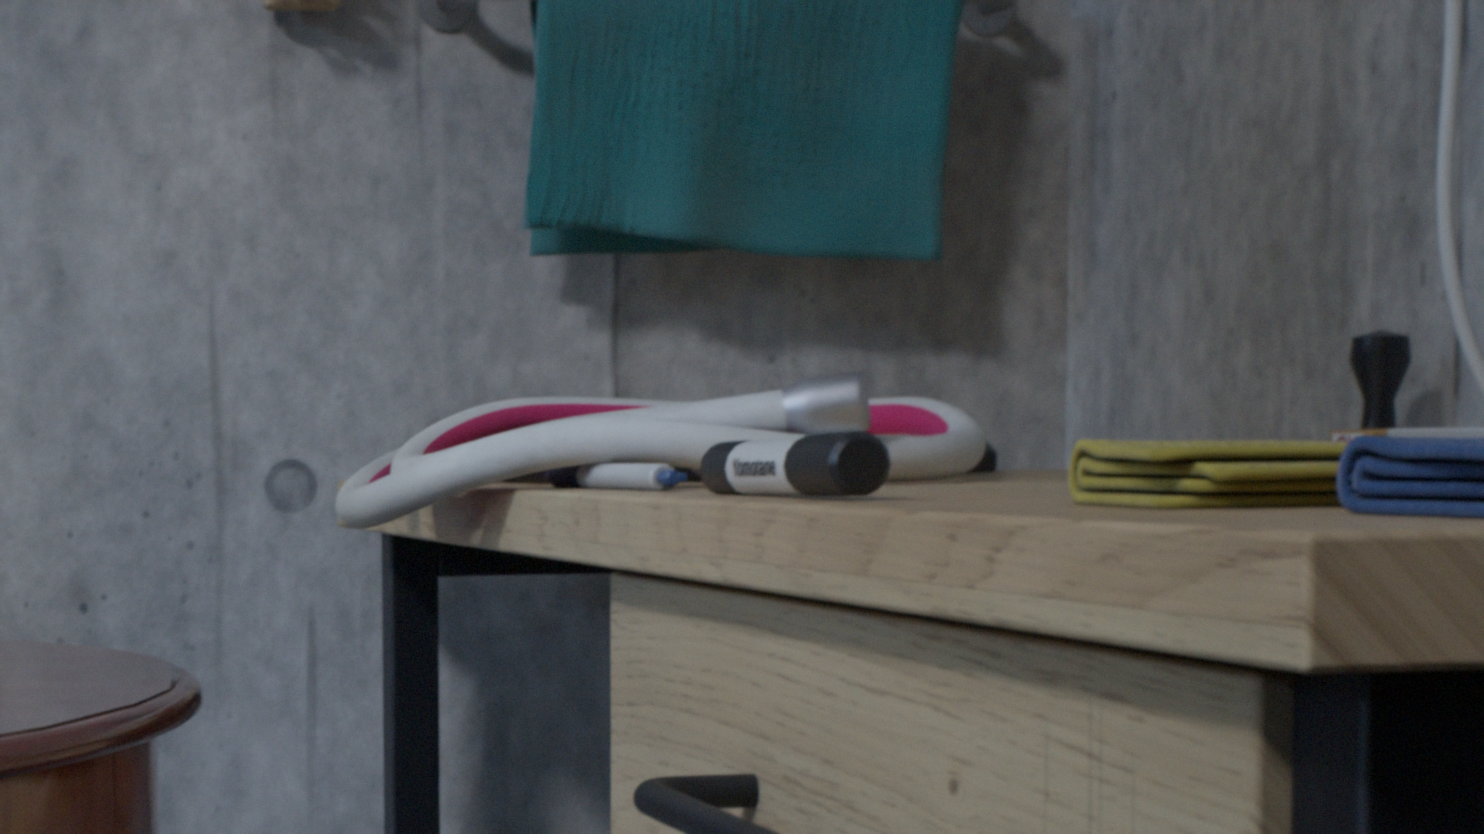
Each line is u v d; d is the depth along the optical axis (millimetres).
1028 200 1462
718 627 801
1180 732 519
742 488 811
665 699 857
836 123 1394
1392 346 1092
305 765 1434
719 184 1380
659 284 1438
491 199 1422
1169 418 1357
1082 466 643
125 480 1408
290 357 1415
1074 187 1457
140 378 1405
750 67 1377
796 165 1390
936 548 600
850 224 1395
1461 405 1108
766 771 761
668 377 1443
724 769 799
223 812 1430
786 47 1381
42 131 1387
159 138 1396
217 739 1426
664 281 1438
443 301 1423
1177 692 519
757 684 767
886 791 671
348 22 1404
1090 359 1443
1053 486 900
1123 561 510
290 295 1412
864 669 684
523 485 1091
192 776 1426
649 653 874
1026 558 553
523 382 1432
